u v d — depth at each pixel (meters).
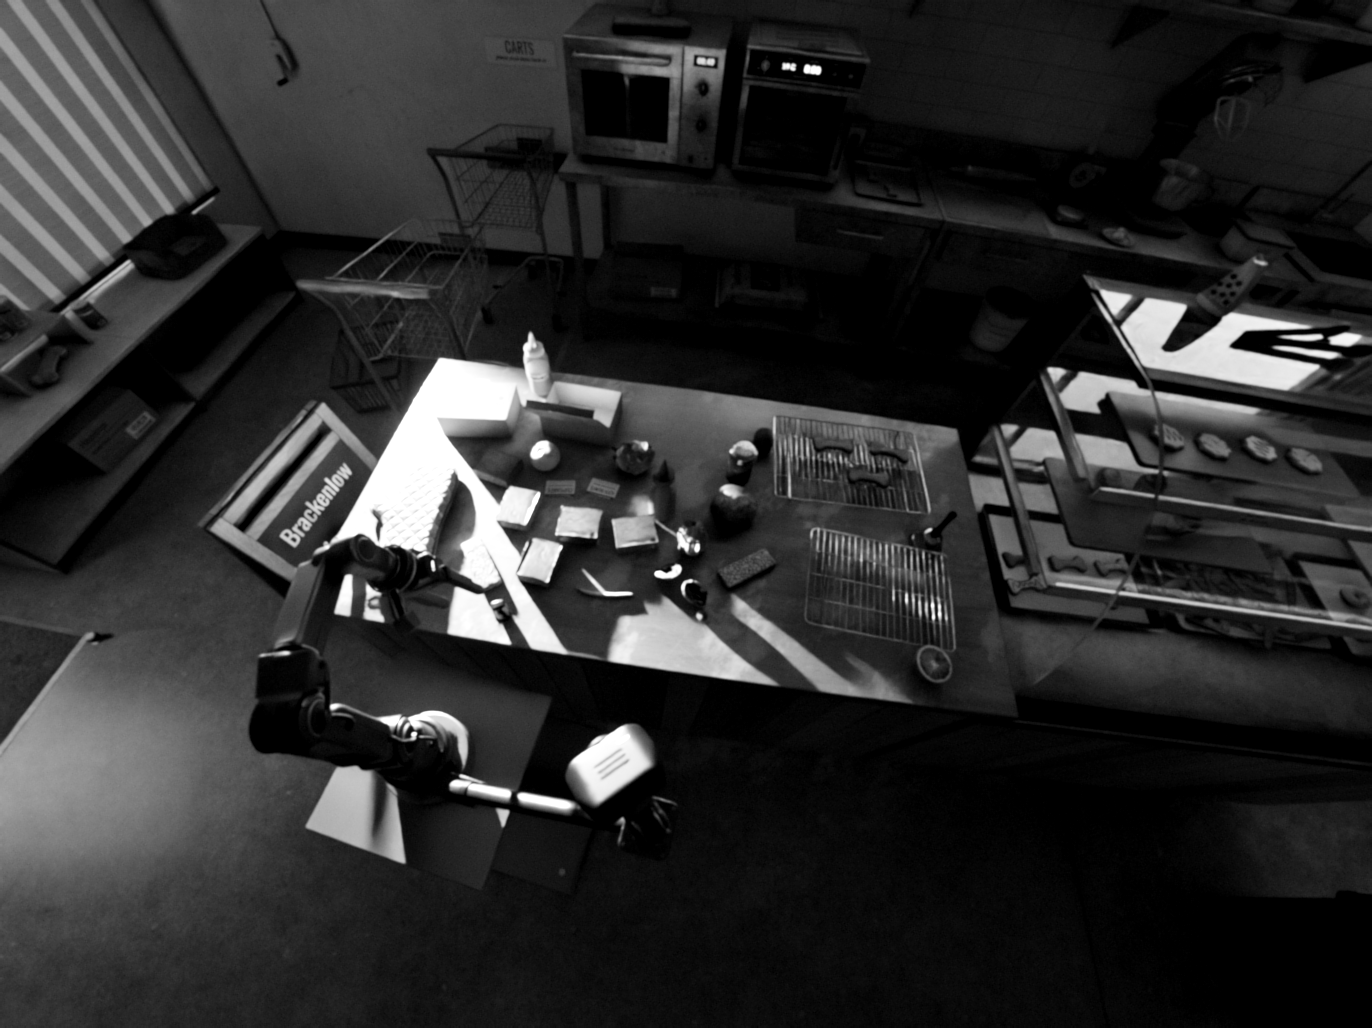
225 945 1.317
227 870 1.412
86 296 2.157
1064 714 0.986
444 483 1.101
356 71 2.338
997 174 2.142
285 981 1.286
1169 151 1.994
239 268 2.726
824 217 2.019
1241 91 1.734
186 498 2.108
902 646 0.978
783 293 2.535
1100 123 1.866
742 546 1.084
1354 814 1.629
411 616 0.647
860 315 2.662
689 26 1.759
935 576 1.066
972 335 2.578
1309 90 1.884
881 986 1.350
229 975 1.283
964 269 2.773
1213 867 1.531
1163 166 1.993
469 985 1.310
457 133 2.534
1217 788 1.390
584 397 1.259
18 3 1.746
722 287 2.684
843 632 0.989
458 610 0.974
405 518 1.048
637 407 1.288
